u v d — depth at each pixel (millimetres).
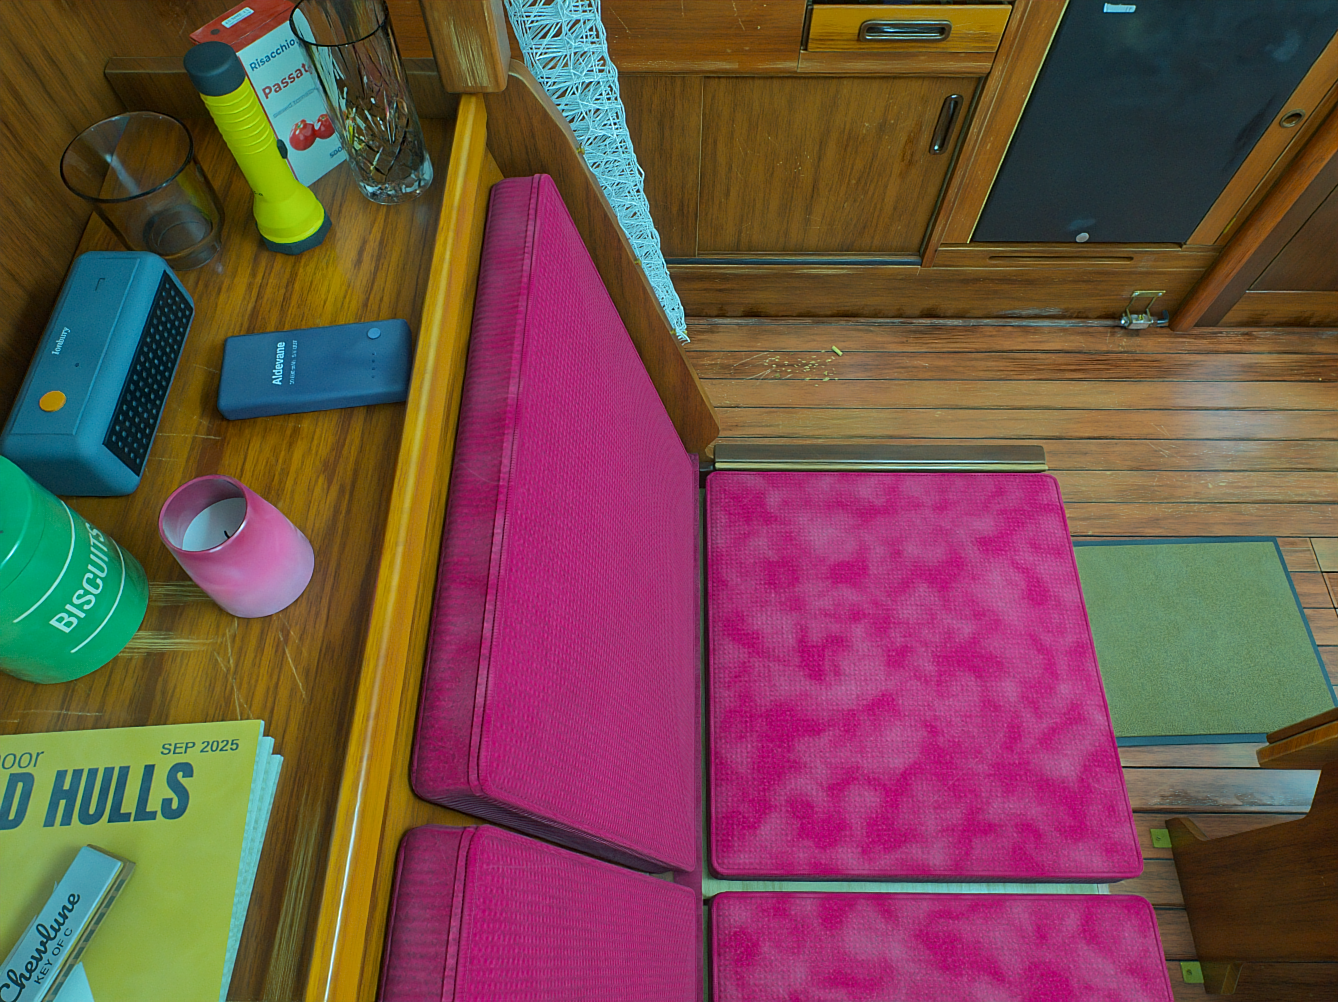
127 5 1283
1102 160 1606
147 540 610
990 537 1261
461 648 609
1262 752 1200
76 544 517
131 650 574
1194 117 1524
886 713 1141
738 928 1038
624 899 787
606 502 832
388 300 707
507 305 745
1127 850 1079
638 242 1026
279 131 713
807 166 1664
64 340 605
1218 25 1374
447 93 784
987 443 1858
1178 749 1566
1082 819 1089
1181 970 1406
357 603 588
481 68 725
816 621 1200
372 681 518
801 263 1858
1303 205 1678
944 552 1248
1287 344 1975
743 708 1155
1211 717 1580
